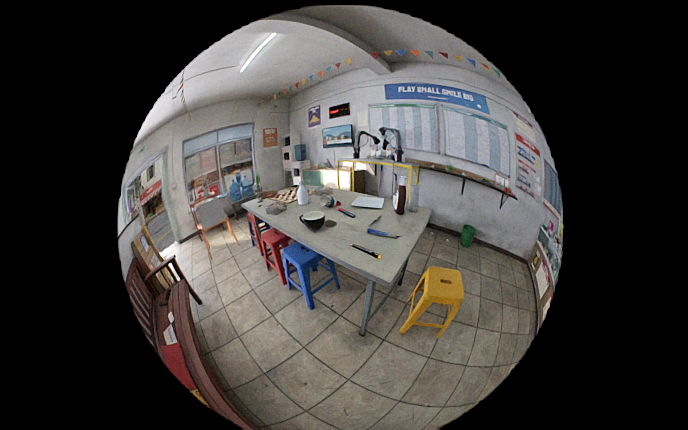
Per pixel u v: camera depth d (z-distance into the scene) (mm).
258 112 2602
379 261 557
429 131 1652
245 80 1295
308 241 696
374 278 498
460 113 1149
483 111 822
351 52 902
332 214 958
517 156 688
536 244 630
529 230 815
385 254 591
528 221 818
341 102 2306
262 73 1299
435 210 2125
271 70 1303
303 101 2801
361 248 625
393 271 503
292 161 3464
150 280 355
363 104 2086
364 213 955
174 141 1120
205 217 1486
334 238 712
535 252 628
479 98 720
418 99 1475
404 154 2107
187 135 1383
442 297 657
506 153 859
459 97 991
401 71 1299
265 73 1339
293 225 846
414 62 1022
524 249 945
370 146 2399
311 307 1131
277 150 3503
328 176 2741
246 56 560
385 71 1385
